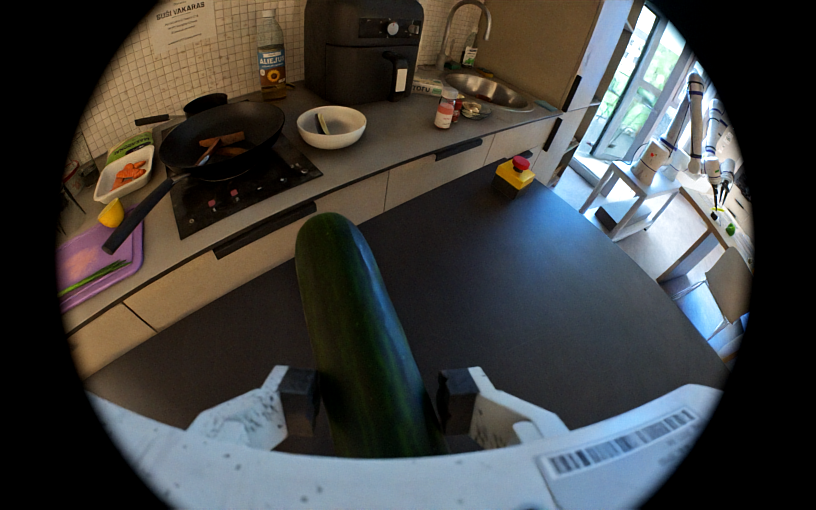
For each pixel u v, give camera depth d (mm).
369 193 627
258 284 376
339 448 74
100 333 300
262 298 364
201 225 396
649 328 423
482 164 935
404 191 720
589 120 1795
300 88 807
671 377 354
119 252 326
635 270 522
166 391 251
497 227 527
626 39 1230
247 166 493
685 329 431
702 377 353
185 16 440
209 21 500
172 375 266
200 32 505
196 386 268
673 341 408
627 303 455
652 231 2272
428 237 483
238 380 287
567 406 321
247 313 345
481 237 503
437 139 678
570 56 940
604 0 674
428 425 75
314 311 101
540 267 479
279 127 521
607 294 462
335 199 562
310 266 109
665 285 1789
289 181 491
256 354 313
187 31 475
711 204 1409
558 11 849
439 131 710
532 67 1106
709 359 383
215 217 411
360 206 636
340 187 516
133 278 315
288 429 73
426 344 361
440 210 532
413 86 860
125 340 354
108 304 278
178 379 266
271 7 592
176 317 433
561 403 323
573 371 356
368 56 622
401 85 674
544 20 922
